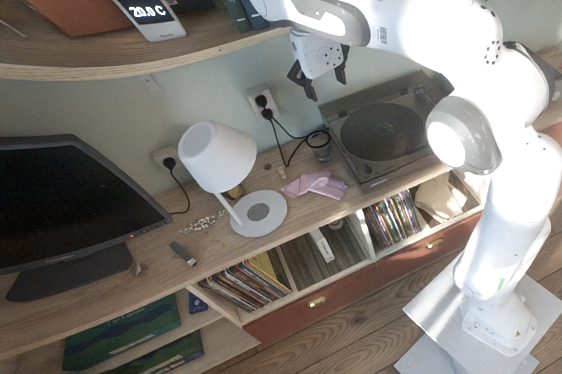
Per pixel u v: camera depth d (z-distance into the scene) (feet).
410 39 1.572
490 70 1.570
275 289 4.735
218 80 3.667
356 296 5.732
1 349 3.309
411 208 4.906
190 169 2.999
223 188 3.150
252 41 2.851
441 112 1.535
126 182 3.203
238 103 3.959
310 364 5.513
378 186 4.092
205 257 3.726
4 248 3.288
